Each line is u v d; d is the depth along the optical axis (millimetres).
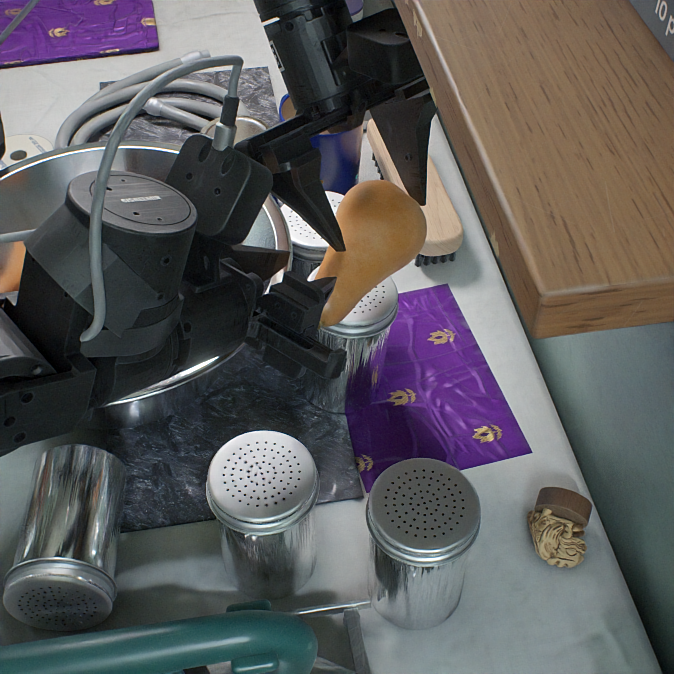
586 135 280
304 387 814
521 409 819
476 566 722
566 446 795
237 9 1245
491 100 291
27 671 518
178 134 1066
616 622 692
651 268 244
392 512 623
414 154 699
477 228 970
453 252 930
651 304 248
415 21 329
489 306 898
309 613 680
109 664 523
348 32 588
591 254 247
